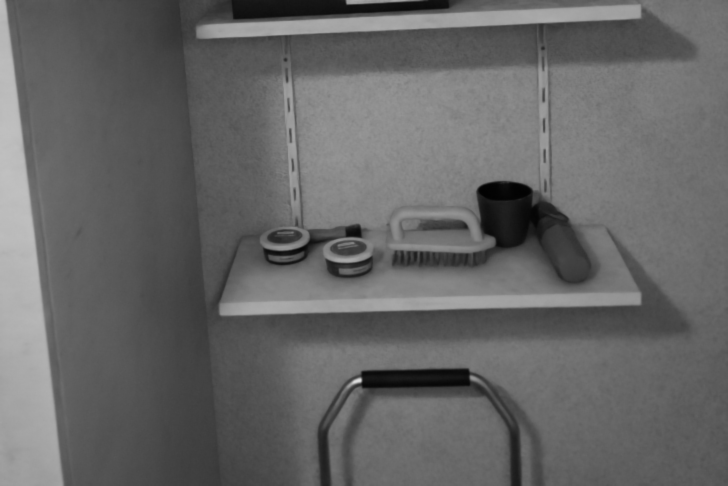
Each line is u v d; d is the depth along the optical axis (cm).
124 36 125.5
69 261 101.4
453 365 169.0
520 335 167.2
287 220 165.3
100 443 109.2
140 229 129.0
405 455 172.8
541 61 156.4
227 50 160.0
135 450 122.7
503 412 157.7
